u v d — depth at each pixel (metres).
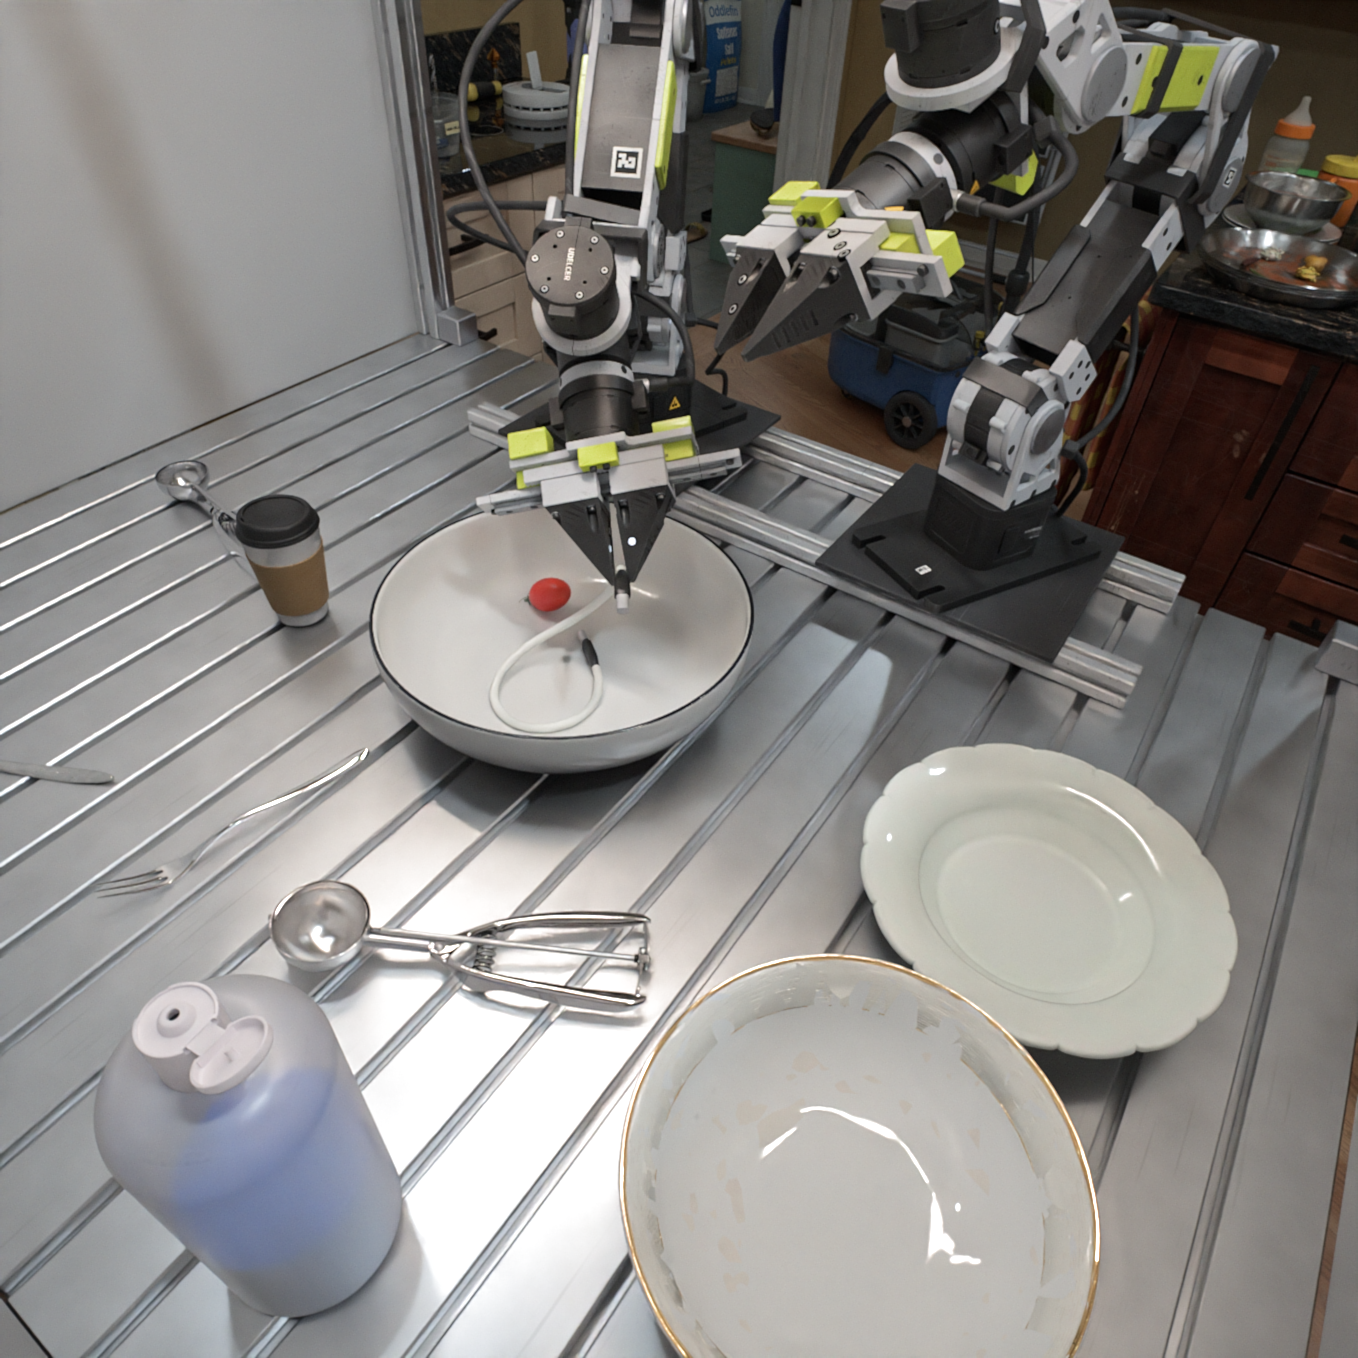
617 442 0.684
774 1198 0.487
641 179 0.728
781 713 0.767
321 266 1.116
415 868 0.640
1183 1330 0.468
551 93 1.719
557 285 0.627
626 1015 0.569
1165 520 1.432
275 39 0.958
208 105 0.931
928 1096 0.520
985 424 0.761
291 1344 0.437
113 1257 0.459
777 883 0.659
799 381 3.025
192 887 0.620
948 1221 0.481
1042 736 0.761
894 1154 0.506
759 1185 0.491
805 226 0.543
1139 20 0.688
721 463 0.694
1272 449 1.254
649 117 0.726
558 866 0.648
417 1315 0.449
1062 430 0.784
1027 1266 0.447
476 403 1.138
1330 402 1.213
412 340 1.263
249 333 1.074
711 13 5.450
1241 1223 0.495
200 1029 0.326
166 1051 0.321
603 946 0.609
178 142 0.922
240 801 0.675
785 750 0.737
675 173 0.846
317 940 0.593
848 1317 0.448
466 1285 0.470
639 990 0.561
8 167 0.811
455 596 0.821
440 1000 0.583
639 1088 0.469
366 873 0.635
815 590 0.892
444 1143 0.520
